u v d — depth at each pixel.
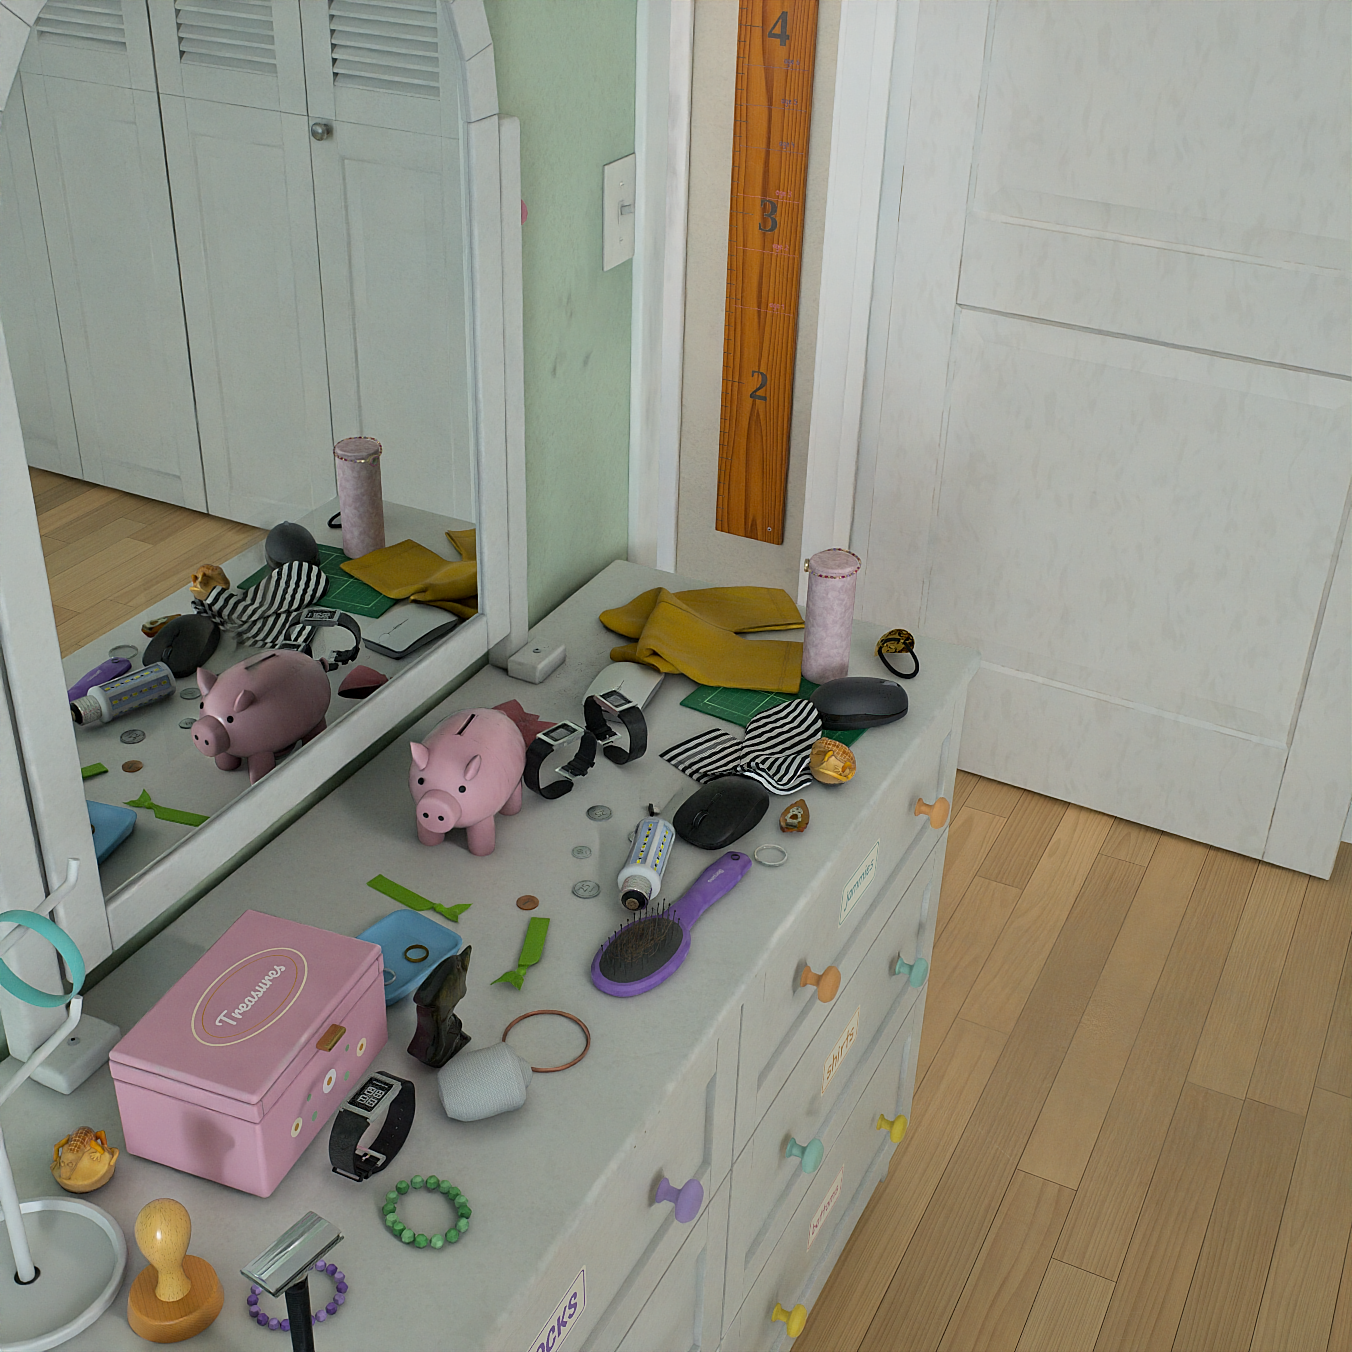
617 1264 1.303
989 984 2.596
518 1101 1.213
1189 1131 2.342
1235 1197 2.241
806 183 2.867
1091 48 2.440
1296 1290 2.113
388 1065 1.276
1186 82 2.399
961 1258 2.141
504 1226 1.147
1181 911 2.766
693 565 3.322
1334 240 2.396
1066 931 2.712
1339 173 2.355
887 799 1.669
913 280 2.722
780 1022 1.549
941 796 1.892
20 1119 1.217
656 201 1.901
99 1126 1.214
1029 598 2.871
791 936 1.483
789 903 1.459
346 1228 1.141
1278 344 2.492
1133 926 2.728
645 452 2.039
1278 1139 2.334
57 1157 1.154
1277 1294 2.107
